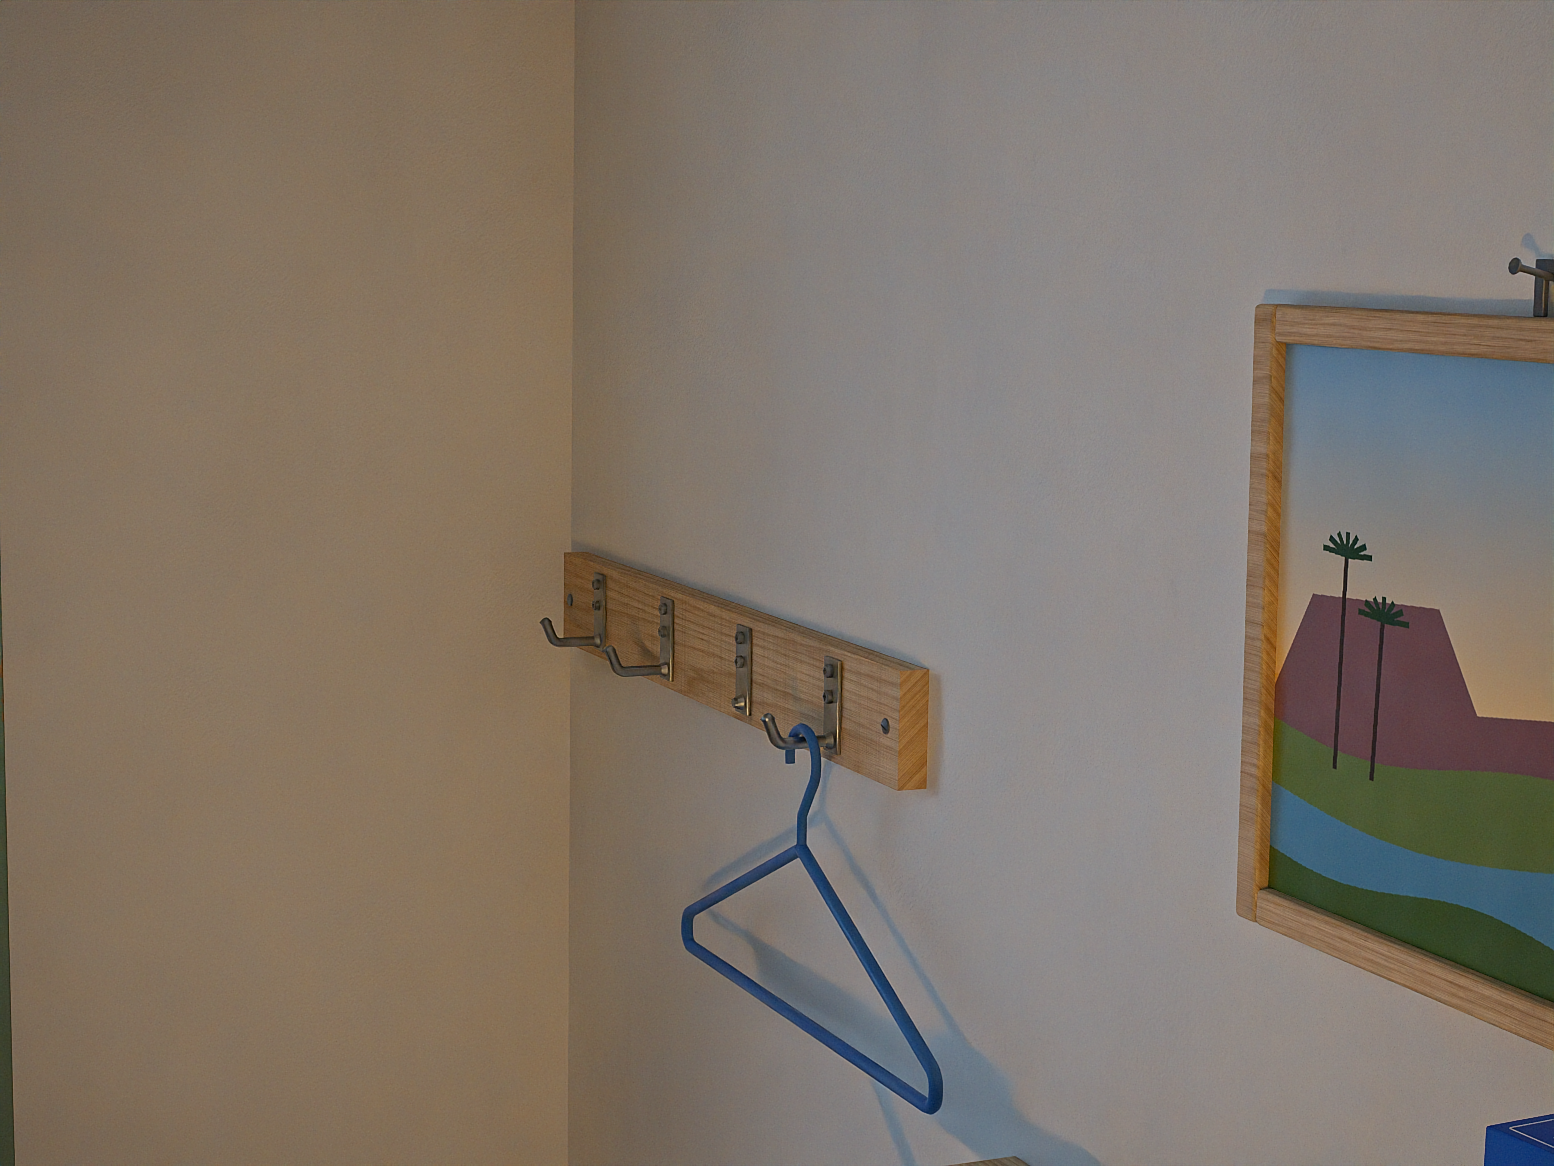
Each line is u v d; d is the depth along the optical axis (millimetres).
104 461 2095
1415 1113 1204
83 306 2073
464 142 2179
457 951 2264
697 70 1957
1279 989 1301
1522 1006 1107
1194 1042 1375
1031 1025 1537
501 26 2179
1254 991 1322
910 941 1680
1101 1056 1464
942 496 1617
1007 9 1519
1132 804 1424
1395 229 1194
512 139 2195
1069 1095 1498
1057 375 1482
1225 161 1319
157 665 2131
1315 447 1239
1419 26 1172
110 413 2092
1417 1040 1200
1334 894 1241
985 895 1584
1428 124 1169
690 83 1971
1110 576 1436
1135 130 1396
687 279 1991
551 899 2292
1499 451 1117
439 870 2248
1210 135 1330
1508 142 1120
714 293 1943
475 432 2213
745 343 1892
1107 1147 1461
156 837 2148
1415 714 1178
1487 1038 1154
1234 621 1326
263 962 2197
